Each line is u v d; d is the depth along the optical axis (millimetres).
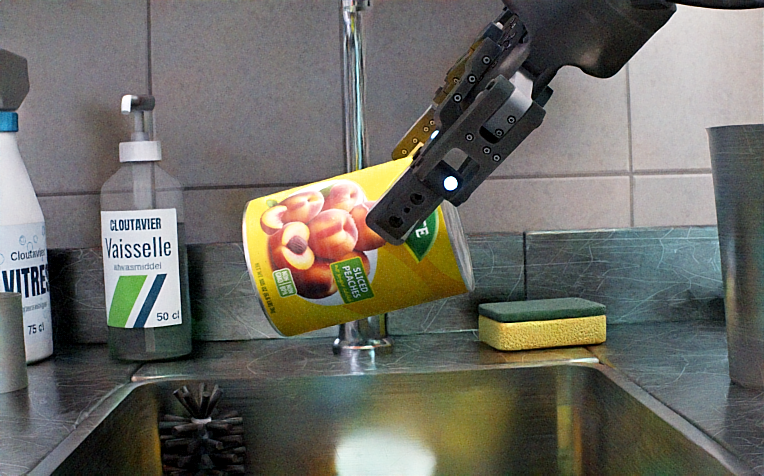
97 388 668
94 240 872
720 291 876
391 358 757
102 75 863
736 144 573
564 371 710
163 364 755
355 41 764
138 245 754
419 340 835
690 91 885
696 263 873
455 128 393
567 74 879
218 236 876
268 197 496
